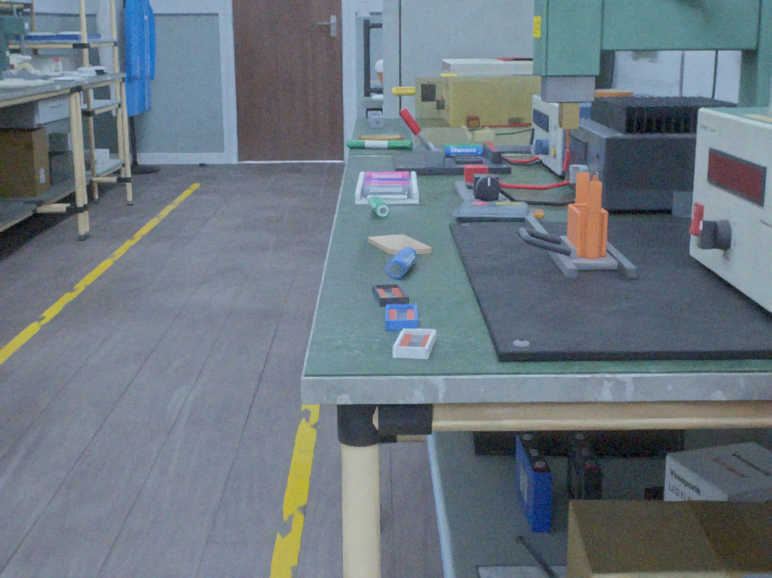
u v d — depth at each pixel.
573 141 1.530
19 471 2.451
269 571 1.993
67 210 5.103
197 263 4.625
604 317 0.850
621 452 1.765
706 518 1.101
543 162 1.827
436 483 1.674
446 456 1.779
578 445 1.582
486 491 1.644
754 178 0.856
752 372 0.744
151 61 7.588
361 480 0.775
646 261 1.053
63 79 5.079
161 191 6.696
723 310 0.869
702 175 1.001
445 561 1.429
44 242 5.104
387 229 1.272
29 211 5.015
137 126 8.015
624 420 0.766
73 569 2.003
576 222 1.025
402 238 1.184
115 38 6.707
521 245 1.133
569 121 1.131
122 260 4.694
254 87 7.960
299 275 4.389
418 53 2.869
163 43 7.873
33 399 2.930
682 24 1.097
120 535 2.138
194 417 2.788
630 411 0.765
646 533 1.070
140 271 4.478
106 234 5.295
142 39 7.382
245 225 5.516
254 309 3.860
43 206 5.181
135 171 7.484
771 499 1.199
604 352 0.763
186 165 7.974
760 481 1.211
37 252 4.874
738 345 0.773
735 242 0.911
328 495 2.317
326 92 7.975
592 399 0.745
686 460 1.271
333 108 8.004
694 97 1.540
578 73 1.104
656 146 1.338
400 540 2.111
